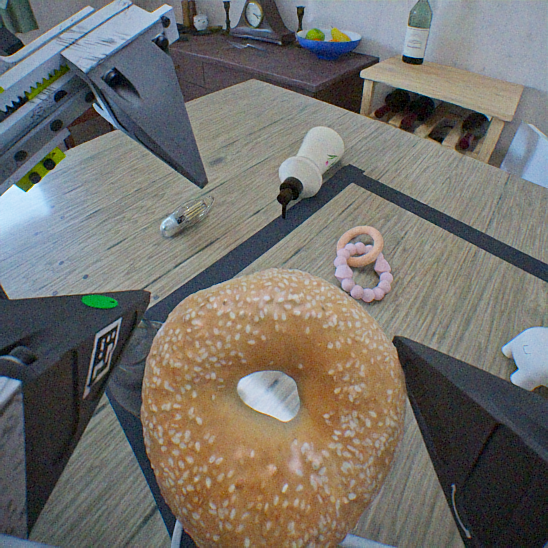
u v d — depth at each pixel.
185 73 1.405
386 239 0.404
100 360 0.066
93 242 0.410
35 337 0.055
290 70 1.026
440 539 0.177
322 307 0.090
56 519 0.187
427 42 1.021
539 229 0.399
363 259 0.351
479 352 0.272
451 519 0.184
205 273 0.369
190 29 1.770
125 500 0.194
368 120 0.692
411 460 0.209
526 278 0.336
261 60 1.135
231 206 0.469
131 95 0.119
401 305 0.323
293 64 1.083
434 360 0.084
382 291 0.324
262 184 0.511
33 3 1.695
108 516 0.188
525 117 0.895
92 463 0.211
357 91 1.154
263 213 0.454
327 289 0.096
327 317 0.088
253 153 0.589
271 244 0.405
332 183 0.507
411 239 0.401
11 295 0.335
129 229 0.431
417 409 0.080
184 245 0.406
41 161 0.139
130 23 0.127
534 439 0.055
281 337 0.086
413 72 0.919
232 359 0.083
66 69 0.125
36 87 0.117
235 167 0.553
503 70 0.885
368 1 1.102
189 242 0.411
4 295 0.100
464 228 0.411
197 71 1.328
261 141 0.625
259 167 0.551
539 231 0.396
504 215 0.427
